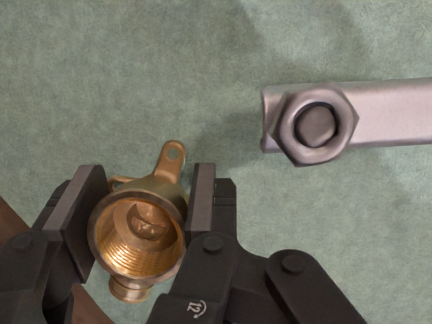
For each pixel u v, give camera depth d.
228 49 0.120
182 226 0.108
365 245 0.144
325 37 0.116
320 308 0.074
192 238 0.098
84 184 0.116
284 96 0.063
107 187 0.134
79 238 0.110
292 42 0.117
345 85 0.068
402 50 0.115
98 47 0.123
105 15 0.119
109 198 0.107
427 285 0.149
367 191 0.134
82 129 0.136
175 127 0.132
